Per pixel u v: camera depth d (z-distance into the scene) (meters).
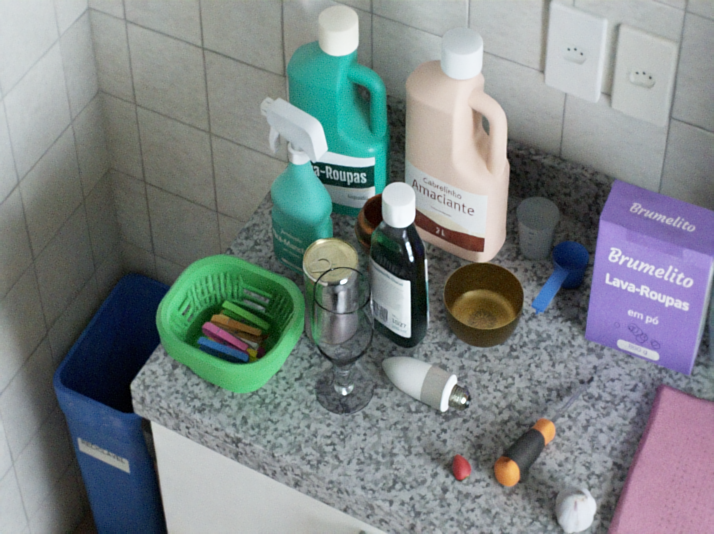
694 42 1.840
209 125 2.391
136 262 2.703
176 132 2.438
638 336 1.890
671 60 1.863
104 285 2.679
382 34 2.094
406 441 1.829
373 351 1.927
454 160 1.939
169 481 2.036
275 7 2.166
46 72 2.309
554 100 2.009
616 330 1.901
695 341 1.851
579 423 1.843
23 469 2.585
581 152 2.037
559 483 1.782
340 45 1.933
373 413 1.859
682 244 1.773
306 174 1.925
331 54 1.943
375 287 1.899
